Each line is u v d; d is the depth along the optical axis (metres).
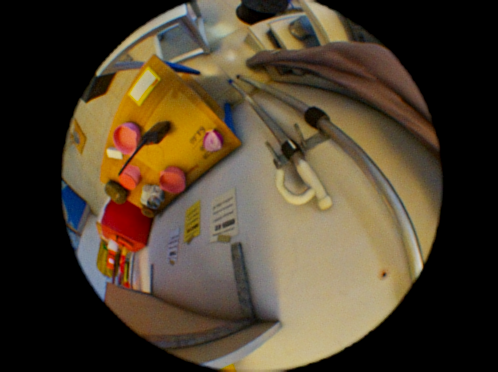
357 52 0.066
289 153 0.257
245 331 0.098
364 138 0.210
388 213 0.122
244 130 0.565
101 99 0.437
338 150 0.242
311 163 0.270
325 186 0.224
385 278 0.073
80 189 0.926
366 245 0.126
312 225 0.202
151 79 0.214
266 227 0.252
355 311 0.071
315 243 0.181
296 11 0.307
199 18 0.284
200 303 0.212
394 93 0.057
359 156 0.135
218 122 0.389
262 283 0.187
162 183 0.466
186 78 0.564
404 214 0.070
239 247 0.248
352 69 0.095
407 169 0.115
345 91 0.290
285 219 0.239
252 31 0.405
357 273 0.111
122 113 0.245
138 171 0.428
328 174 0.232
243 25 0.461
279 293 0.160
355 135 0.229
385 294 0.055
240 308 0.161
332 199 0.203
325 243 0.171
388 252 0.093
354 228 0.153
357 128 0.233
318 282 0.140
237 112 0.819
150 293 0.315
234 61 0.724
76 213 0.747
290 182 0.278
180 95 0.291
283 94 0.294
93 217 1.439
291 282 0.163
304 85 0.522
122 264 0.455
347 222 0.166
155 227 0.641
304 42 0.334
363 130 0.219
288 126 0.393
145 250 0.597
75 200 0.799
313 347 0.055
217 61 0.696
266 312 0.145
